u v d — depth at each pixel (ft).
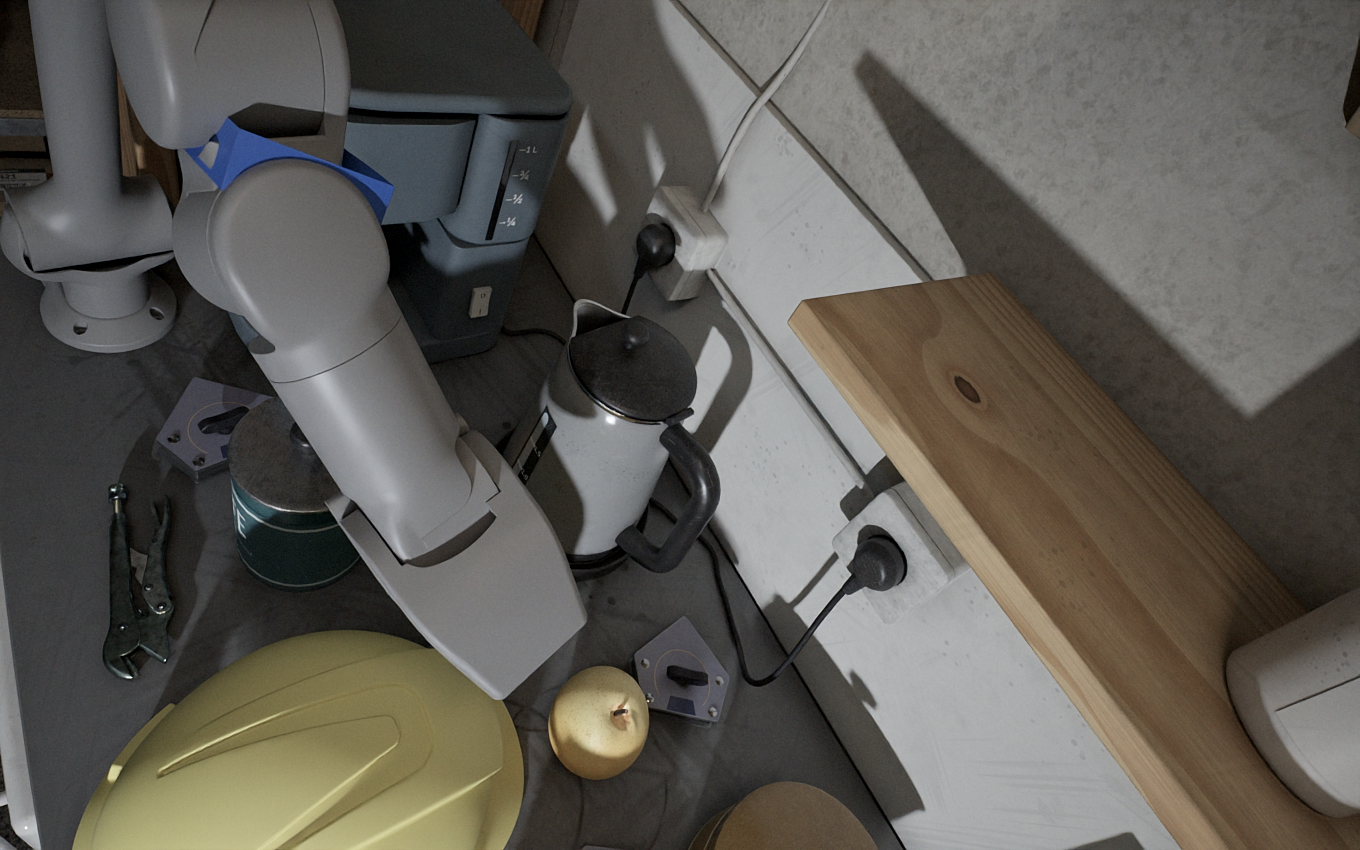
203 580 1.790
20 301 2.033
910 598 1.811
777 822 1.781
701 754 2.066
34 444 1.813
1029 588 0.986
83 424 1.899
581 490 1.993
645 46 2.442
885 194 1.869
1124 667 0.966
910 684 2.027
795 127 2.060
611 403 1.803
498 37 2.070
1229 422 1.361
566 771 1.879
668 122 2.419
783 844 1.750
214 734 1.182
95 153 1.644
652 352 1.961
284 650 1.358
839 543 1.968
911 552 1.785
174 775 1.145
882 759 2.160
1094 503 1.205
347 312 0.941
